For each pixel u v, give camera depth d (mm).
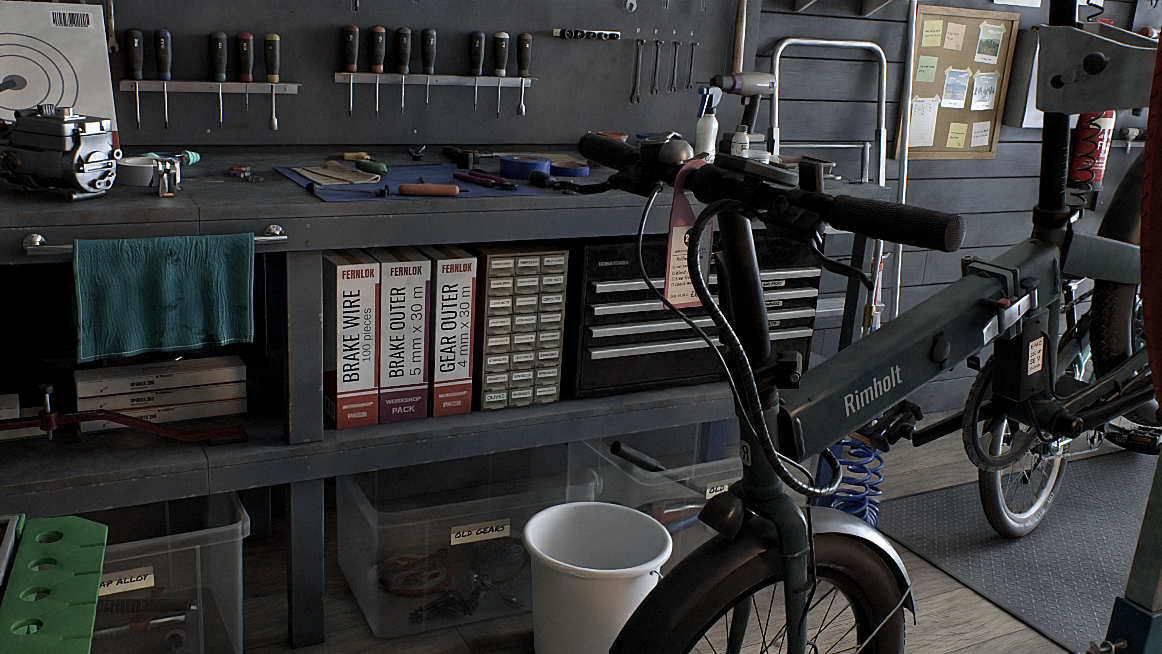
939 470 3266
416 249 2221
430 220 2013
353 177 2149
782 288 2555
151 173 1950
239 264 1812
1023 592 2579
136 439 2020
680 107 2875
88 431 2028
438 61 2527
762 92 2772
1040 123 3450
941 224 910
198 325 1810
